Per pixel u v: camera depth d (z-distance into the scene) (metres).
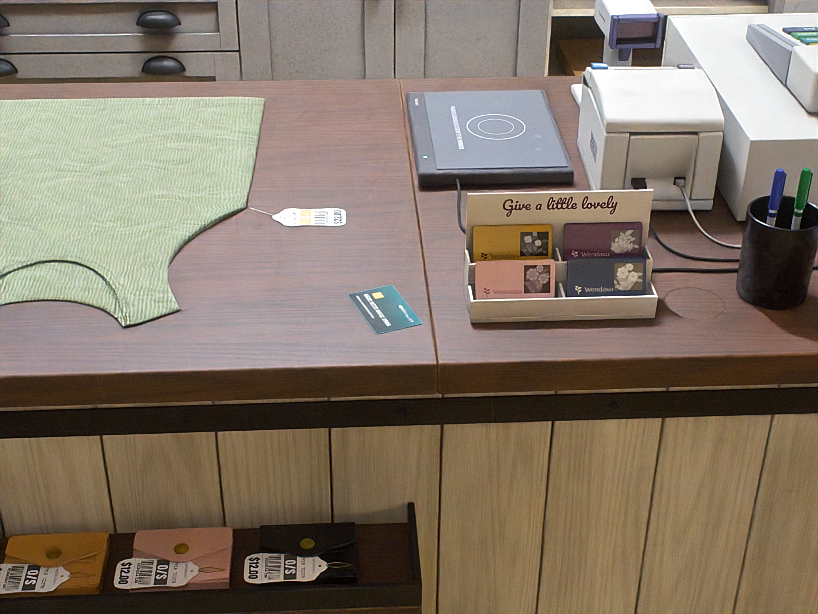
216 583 1.347
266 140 1.735
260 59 3.055
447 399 1.355
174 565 1.357
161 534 1.393
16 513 1.406
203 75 3.069
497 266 1.361
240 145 1.713
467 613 1.534
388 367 1.294
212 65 3.056
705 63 1.686
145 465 1.381
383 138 1.744
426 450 1.394
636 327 1.356
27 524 1.415
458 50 3.083
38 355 1.302
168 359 1.298
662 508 1.462
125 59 3.035
